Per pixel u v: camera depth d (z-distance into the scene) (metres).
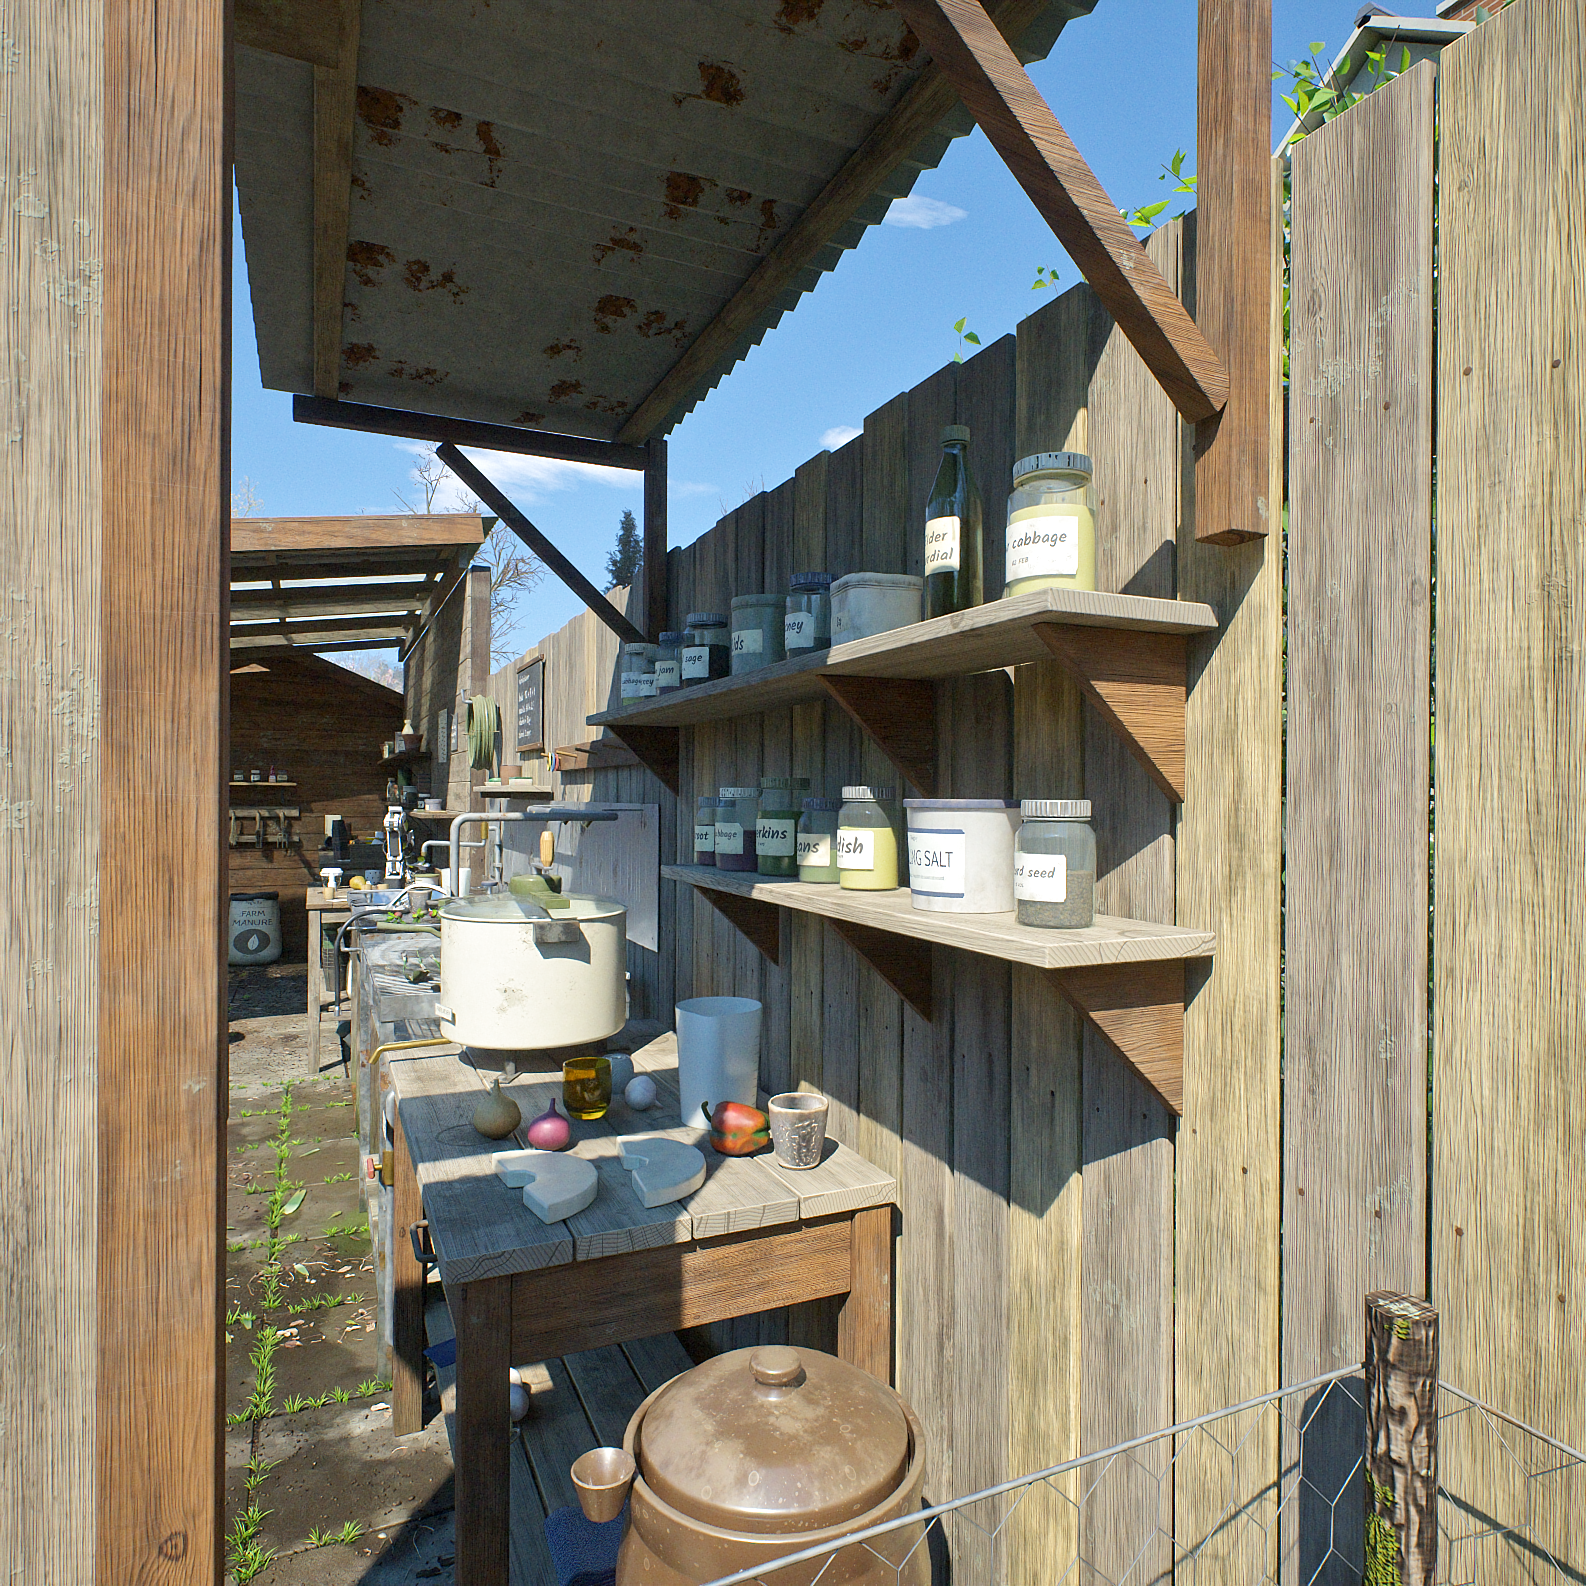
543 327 1.891
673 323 1.855
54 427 0.536
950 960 1.362
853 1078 1.598
